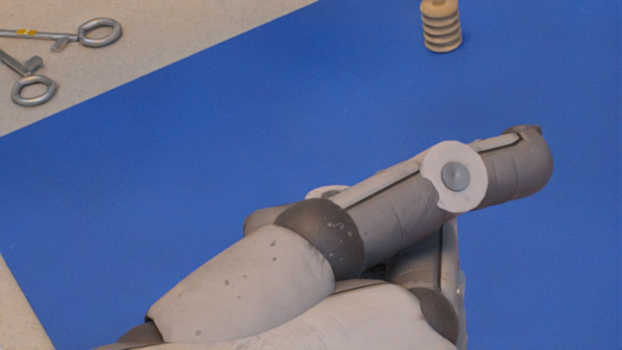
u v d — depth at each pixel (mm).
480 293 710
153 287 747
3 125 868
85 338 728
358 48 866
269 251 283
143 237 775
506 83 822
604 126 784
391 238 296
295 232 289
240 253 283
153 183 805
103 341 725
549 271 714
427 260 302
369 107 825
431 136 799
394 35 870
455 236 319
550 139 783
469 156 304
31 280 764
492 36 855
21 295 762
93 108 862
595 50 831
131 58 898
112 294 747
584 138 779
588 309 693
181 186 800
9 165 835
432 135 799
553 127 789
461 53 848
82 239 781
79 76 892
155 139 832
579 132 783
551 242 728
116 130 844
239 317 273
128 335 278
